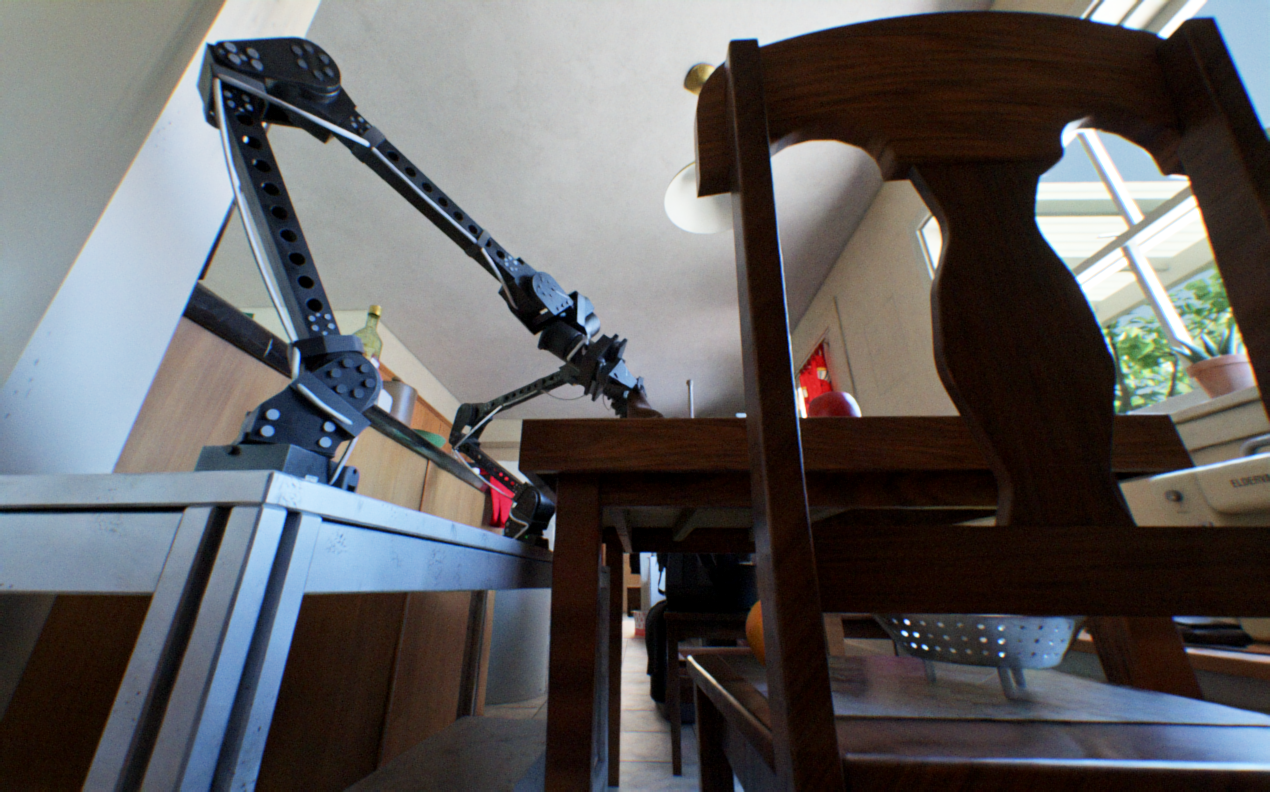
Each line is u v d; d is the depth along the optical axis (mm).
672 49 1712
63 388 480
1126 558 277
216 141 659
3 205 531
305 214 2496
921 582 279
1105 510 289
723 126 396
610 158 2152
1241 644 696
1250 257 327
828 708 249
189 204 618
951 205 354
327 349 486
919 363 1997
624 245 2702
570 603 596
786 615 264
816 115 382
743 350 341
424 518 345
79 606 503
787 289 3088
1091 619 599
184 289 610
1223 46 357
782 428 298
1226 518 825
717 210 1698
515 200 2392
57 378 475
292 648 810
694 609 1666
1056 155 359
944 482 651
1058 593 273
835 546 287
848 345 2664
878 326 2331
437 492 1402
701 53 1724
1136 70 380
